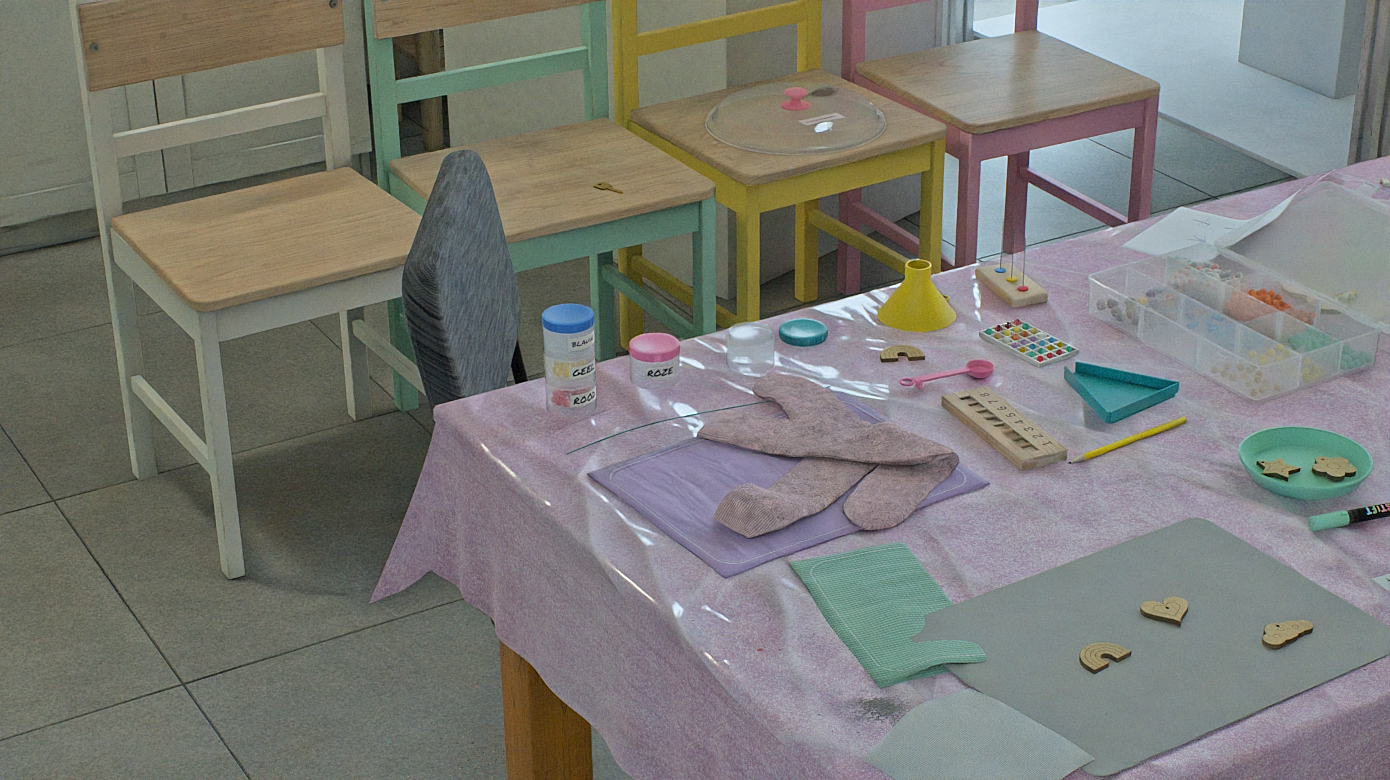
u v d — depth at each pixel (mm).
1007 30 4966
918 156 3814
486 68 3733
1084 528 2038
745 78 4137
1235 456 2154
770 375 2299
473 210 2588
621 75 3871
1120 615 1904
